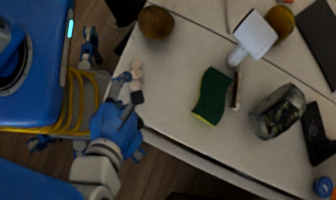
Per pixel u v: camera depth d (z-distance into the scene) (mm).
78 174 276
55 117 405
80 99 868
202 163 515
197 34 527
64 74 420
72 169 283
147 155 1206
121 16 806
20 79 366
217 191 1176
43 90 371
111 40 1305
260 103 473
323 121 496
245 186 506
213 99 477
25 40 379
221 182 1184
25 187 147
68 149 1208
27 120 364
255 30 344
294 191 470
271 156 484
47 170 1188
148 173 1192
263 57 520
